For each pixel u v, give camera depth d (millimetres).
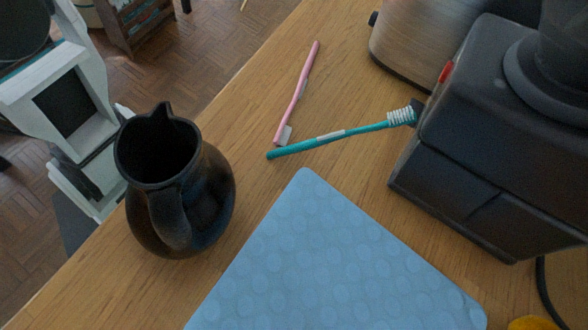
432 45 446
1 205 1323
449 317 347
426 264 374
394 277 366
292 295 354
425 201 389
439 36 433
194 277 364
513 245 347
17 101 493
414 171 369
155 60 1749
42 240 1254
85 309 345
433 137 321
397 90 512
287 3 2026
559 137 253
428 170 354
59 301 349
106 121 671
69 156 626
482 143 291
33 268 1204
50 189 1359
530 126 259
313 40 565
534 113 262
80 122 656
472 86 275
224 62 1756
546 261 386
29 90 502
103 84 597
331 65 536
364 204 413
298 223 395
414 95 507
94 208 724
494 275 374
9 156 1434
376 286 361
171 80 1680
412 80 500
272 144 455
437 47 444
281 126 457
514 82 271
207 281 362
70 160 659
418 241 391
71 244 1084
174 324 340
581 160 253
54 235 1264
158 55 1769
